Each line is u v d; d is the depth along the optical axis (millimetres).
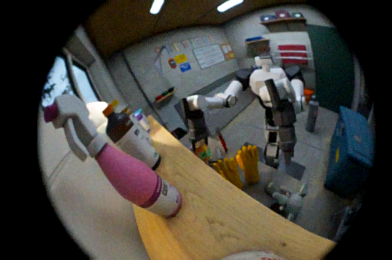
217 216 138
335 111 1207
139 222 158
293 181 438
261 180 551
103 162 87
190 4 781
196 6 893
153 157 282
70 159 79
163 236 126
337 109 1121
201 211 154
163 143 390
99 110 346
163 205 139
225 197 160
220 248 91
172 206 153
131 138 227
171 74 2100
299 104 376
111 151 100
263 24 1323
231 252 81
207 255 85
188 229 131
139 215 175
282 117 280
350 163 267
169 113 2376
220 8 1057
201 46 2219
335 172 487
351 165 253
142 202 115
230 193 162
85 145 70
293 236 60
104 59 988
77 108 55
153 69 1822
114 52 1094
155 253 93
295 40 1157
